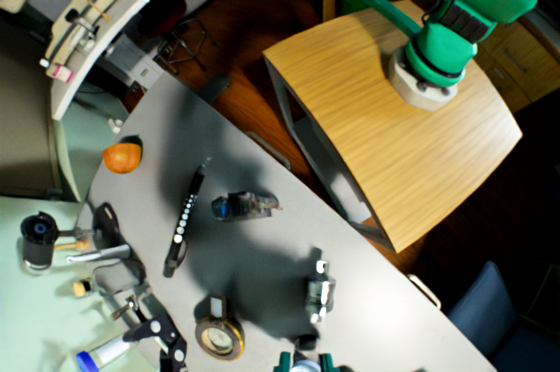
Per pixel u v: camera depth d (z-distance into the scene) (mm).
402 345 155
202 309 198
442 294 718
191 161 217
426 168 327
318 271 166
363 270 174
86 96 729
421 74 269
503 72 389
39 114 372
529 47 214
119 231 230
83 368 99
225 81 1018
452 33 173
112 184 243
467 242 794
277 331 182
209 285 199
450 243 819
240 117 1093
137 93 1311
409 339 154
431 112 333
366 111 359
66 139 407
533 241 645
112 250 197
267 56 411
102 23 329
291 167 1012
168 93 238
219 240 202
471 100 312
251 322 187
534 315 418
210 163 212
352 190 795
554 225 581
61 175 376
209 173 211
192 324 199
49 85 497
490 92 299
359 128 359
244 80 1117
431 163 326
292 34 1099
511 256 696
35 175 274
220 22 1234
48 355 84
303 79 389
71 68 330
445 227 834
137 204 228
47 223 137
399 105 347
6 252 105
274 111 1059
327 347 171
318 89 381
